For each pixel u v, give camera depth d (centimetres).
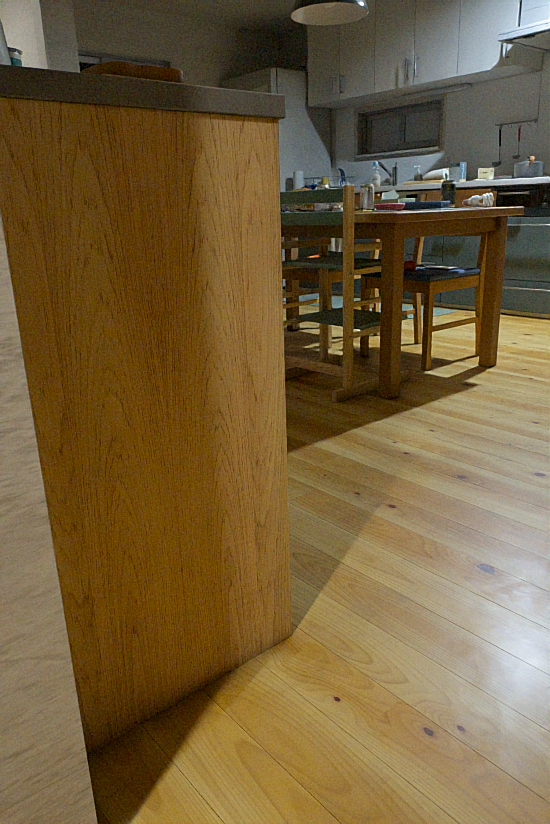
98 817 80.3
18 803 65.1
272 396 97.4
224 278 86.8
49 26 350.6
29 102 66.0
